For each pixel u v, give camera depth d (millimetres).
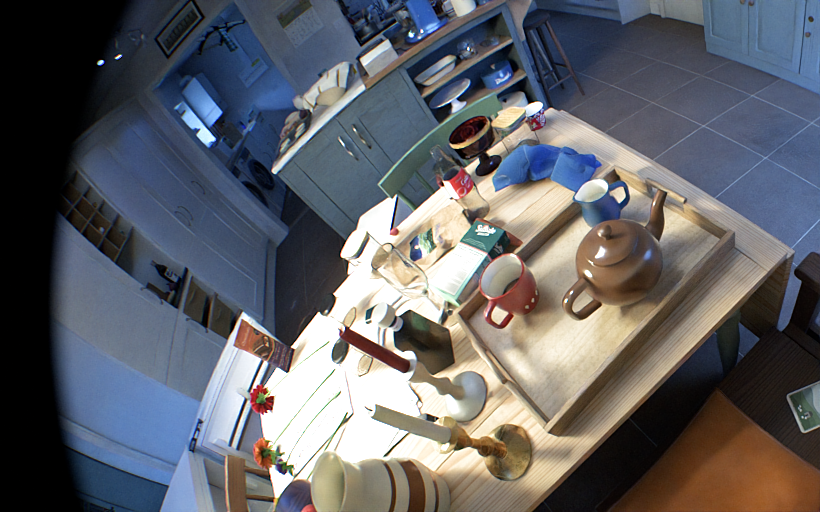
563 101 2291
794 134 1934
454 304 628
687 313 626
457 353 618
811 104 2072
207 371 817
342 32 1614
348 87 1146
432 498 432
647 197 742
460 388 554
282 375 618
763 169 1810
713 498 655
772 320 947
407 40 1217
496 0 1324
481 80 1823
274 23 1059
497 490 503
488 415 562
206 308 1028
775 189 1741
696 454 703
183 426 595
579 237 707
